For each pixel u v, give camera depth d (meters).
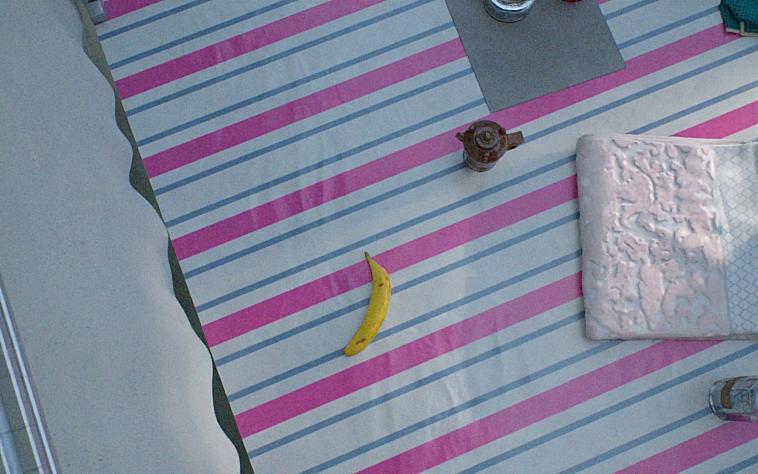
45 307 0.710
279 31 1.475
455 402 1.321
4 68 0.924
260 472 1.297
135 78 1.455
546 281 1.367
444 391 1.325
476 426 1.312
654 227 1.341
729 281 1.320
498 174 1.411
